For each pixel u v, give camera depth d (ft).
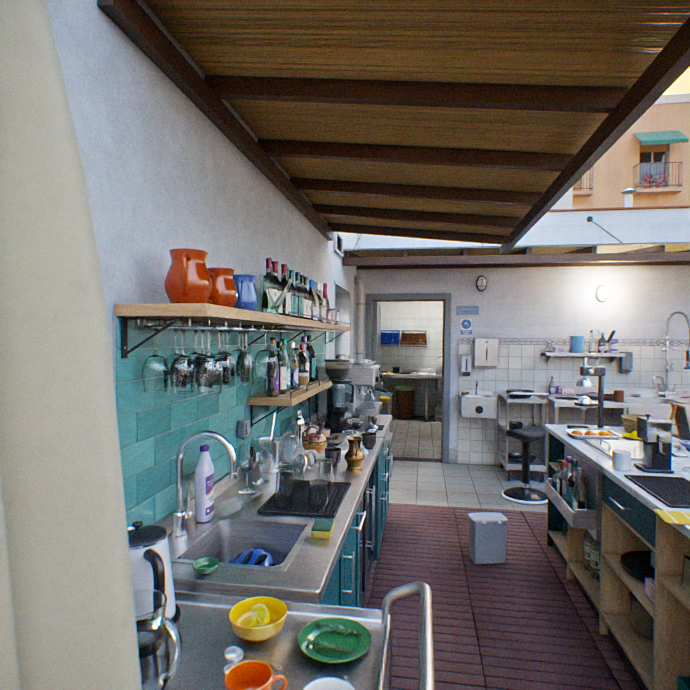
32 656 1.706
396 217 12.090
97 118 4.307
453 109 6.570
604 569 8.572
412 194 10.001
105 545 1.887
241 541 5.874
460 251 17.717
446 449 20.310
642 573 7.699
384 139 7.832
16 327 1.722
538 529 13.321
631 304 19.163
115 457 1.931
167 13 5.144
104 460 1.895
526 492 15.703
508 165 7.743
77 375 1.839
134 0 4.566
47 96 1.821
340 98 6.087
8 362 1.703
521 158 7.711
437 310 32.243
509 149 7.705
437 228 13.749
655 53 4.926
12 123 1.743
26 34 1.790
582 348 18.876
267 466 7.904
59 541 1.778
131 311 4.527
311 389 9.267
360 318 20.160
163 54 5.079
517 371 19.841
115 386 4.564
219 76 6.314
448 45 5.157
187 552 5.059
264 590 4.340
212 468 5.940
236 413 7.489
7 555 1.648
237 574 4.550
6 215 1.719
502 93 5.781
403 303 32.577
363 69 5.819
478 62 5.416
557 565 11.211
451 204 11.164
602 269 19.302
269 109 7.186
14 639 1.645
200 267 4.919
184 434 5.876
